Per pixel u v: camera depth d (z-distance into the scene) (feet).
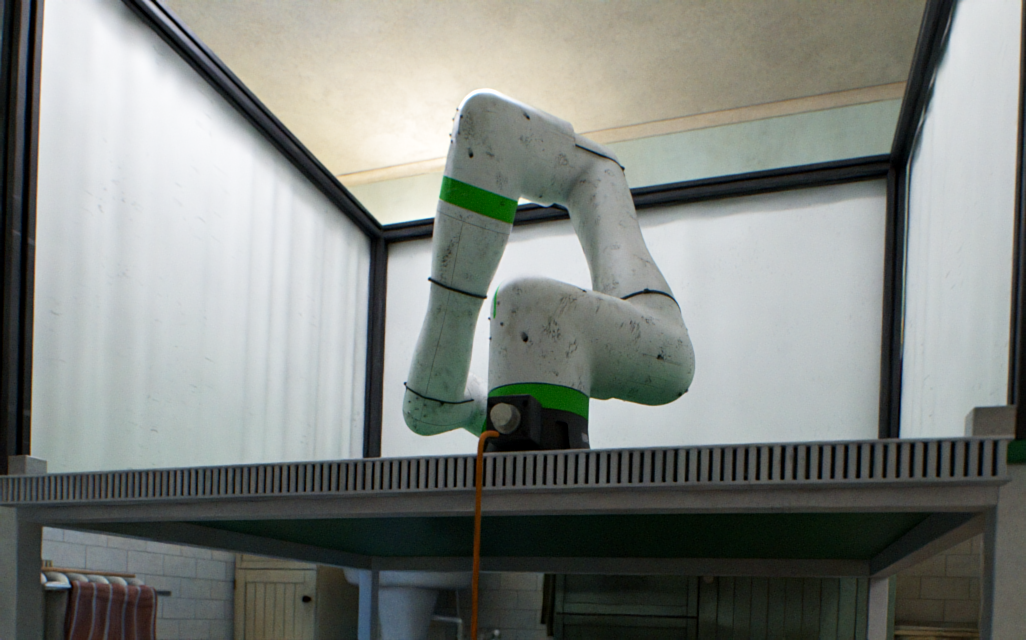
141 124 4.491
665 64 7.735
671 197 6.174
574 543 5.313
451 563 6.764
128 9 4.380
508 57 7.704
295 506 3.185
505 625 9.347
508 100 3.460
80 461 4.193
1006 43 3.149
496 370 2.986
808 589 6.326
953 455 2.323
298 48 7.648
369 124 8.833
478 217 3.626
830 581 6.272
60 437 4.080
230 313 5.323
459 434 6.927
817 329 5.993
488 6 7.055
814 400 6.007
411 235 6.927
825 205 5.962
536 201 3.818
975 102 3.700
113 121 4.333
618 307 3.087
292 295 5.997
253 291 5.563
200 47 4.739
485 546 5.736
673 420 6.335
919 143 5.325
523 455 2.746
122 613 6.680
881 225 5.836
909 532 4.019
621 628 6.808
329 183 6.137
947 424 4.083
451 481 2.823
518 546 5.657
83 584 6.285
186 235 4.901
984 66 3.470
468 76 7.995
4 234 3.664
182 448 4.955
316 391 6.372
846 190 5.905
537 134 3.522
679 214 6.302
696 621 6.593
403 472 2.882
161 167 4.665
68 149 4.047
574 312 2.947
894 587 6.110
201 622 8.816
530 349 2.904
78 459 4.180
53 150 3.974
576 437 2.976
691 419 6.309
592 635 6.889
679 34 7.327
